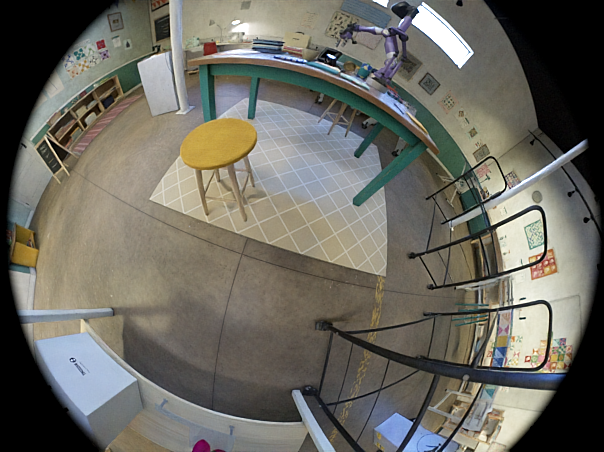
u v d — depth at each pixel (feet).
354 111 3.808
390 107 1.294
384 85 1.660
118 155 1.922
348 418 1.692
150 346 1.269
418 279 3.721
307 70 1.111
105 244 1.371
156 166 2.453
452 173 9.928
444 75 2.924
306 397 1.859
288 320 2.434
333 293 2.845
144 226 2.017
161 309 1.704
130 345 0.992
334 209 3.498
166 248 2.116
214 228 2.573
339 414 1.739
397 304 3.202
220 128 1.473
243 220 2.751
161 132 2.755
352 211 3.651
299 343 2.324
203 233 2.473
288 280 2.688
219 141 1.400
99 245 1.247
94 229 1.205
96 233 1.236
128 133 2.208
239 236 2.681
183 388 1.160
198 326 1.890
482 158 6.118
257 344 2.115
